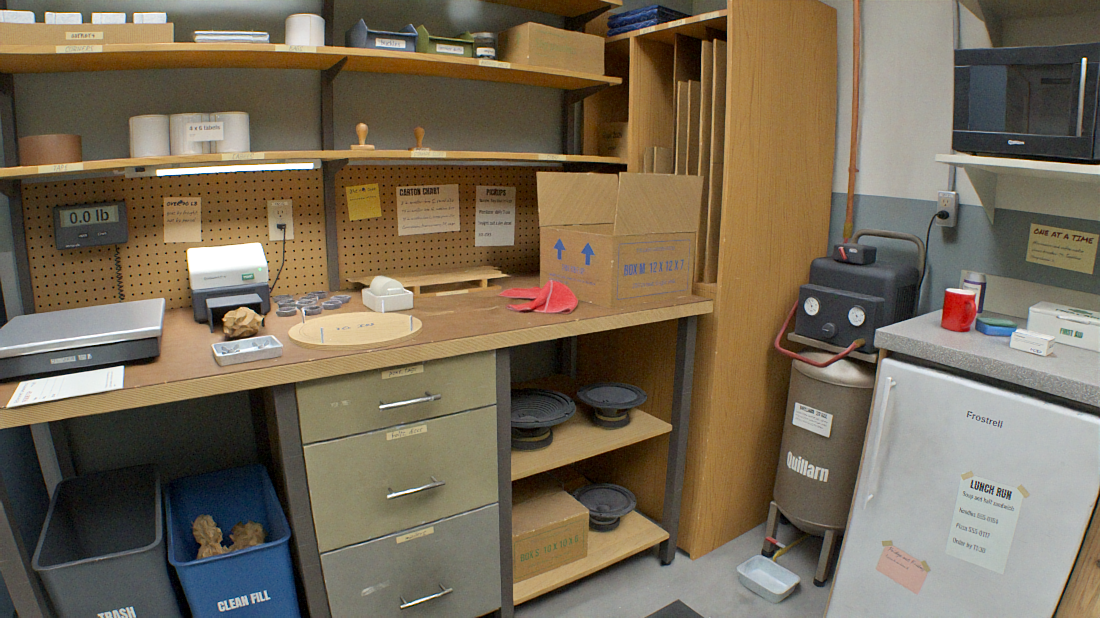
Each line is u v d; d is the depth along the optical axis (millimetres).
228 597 1101
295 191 1591
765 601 1678
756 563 1829
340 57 1389
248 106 1499
